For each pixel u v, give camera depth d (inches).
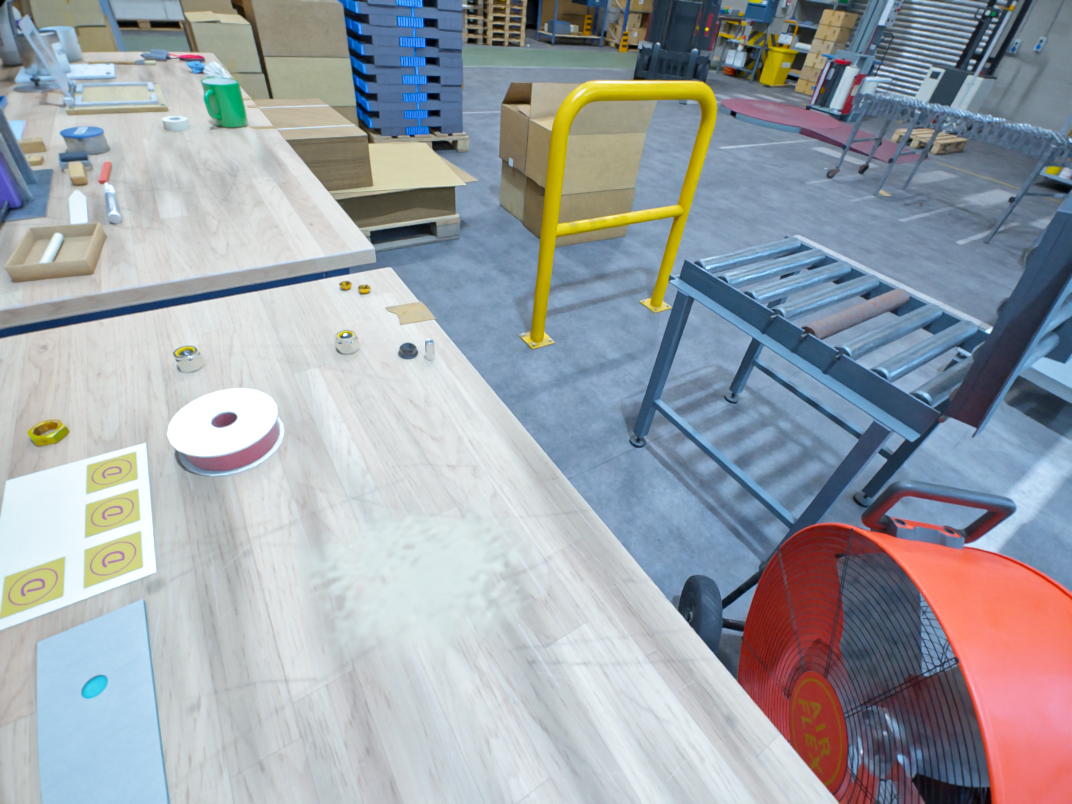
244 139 44.20
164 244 28.76
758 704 37.69
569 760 12.07
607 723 12.76
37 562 14.23
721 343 93.07
